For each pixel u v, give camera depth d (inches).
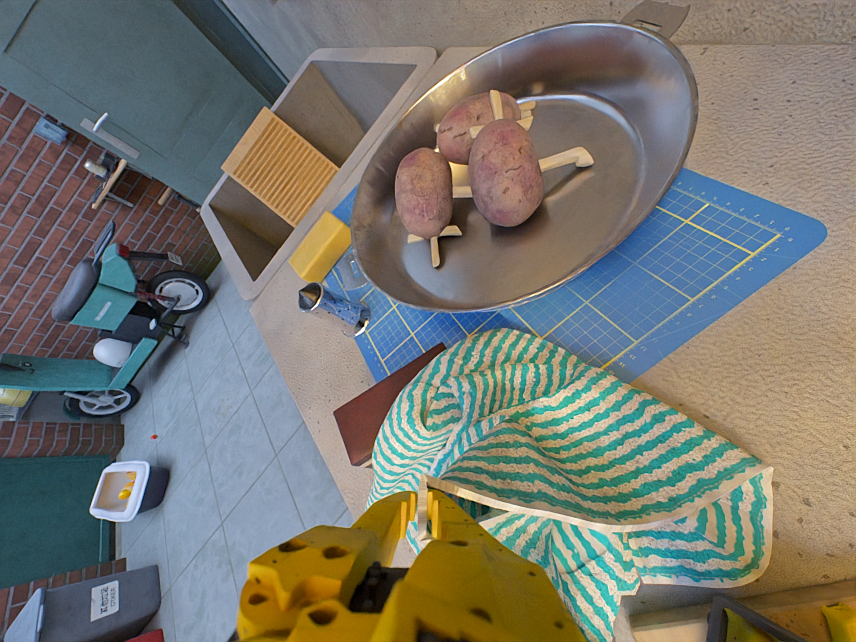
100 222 80.61
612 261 9.92
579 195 10.98
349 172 20.37
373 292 15.16
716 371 7.82
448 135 11.78
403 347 13.07
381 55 23.84
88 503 80.32
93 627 53.01
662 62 8.96
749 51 10.02
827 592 5.71
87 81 56.04
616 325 9.24
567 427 7.61
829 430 6.58
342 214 18.92
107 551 74.74
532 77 12.93
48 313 84.35
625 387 7.80
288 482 55.28
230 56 66.38
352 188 19.52
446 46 19.70
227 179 33.36
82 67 54.82
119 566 71.57
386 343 13.62
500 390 8.60
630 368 8.70
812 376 6.96
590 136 11.55
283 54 40.83
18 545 66.33
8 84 51.35
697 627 6.17
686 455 6.77
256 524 55.83
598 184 10.75
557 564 7.08
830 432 6.56
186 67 62.35
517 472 5.78
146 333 86.87
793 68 9.21
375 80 26.40
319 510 49.85
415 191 11.93
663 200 9.74
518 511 5.14
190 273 88.86
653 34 9.06
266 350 72.73
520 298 8.41
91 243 81.81
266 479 58.38
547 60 12.20
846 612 5.18
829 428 6.59
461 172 14.44
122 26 54.79
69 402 88.03
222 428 71.36
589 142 11.49
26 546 66.99
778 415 7.03
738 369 7.63
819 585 6.00
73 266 82.15
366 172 14.57
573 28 10.95
